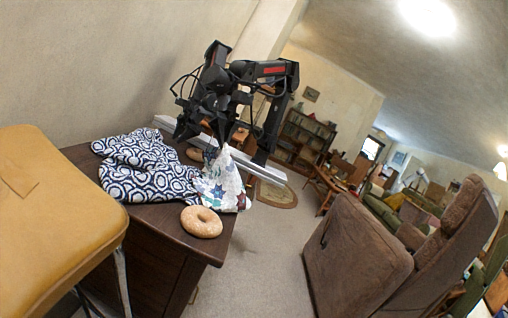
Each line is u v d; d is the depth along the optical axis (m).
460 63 1.335
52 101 0.316
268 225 1.618
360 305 0.597
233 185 0.474
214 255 0.317
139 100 0.723
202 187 0.464
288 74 0.720
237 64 0.550
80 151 0.370
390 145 8.148
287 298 0.911
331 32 2.718
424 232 1.485
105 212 0.179
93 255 0.134
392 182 7.022
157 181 0.376
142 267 0.352
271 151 0.848
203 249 0.319
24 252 0.062
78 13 0.260
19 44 0.123
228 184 0.476
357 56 3.022
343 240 0.948
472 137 2.437
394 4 1.369
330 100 4.107
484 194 0.378
